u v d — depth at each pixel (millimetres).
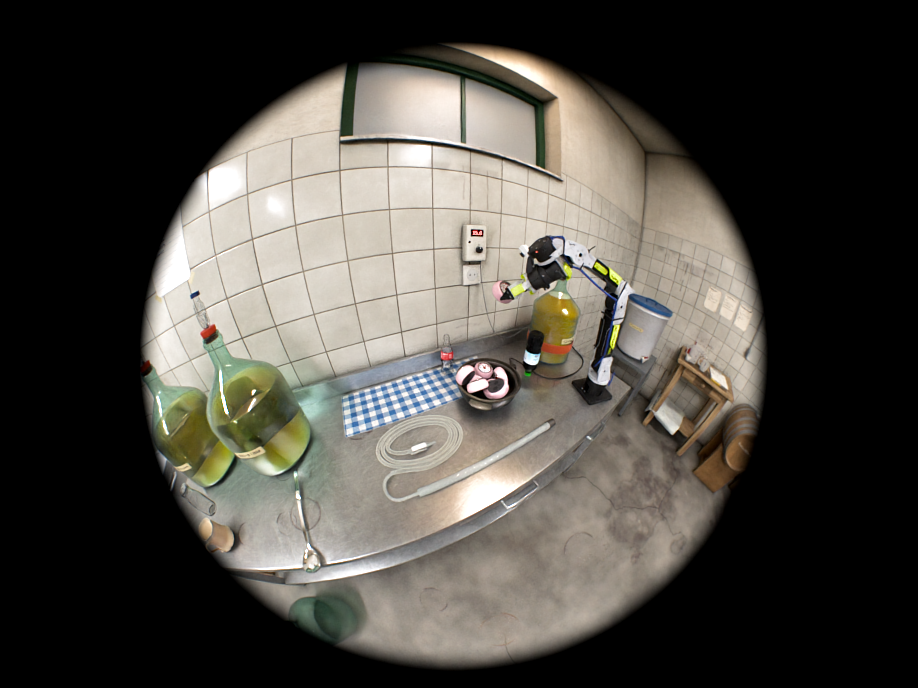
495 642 351
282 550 250
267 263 425
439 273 733
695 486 758
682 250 1001
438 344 898
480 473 506
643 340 1316
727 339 777
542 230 833
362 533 349
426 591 636
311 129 265
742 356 631
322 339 641
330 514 374
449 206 609
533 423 643
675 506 724
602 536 780
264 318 495
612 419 1593
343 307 628
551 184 710
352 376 742
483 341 977
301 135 262
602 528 826
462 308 861
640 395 1811
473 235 673
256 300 454
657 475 1007
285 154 274
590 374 720
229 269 355
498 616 493
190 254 237
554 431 608
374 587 618
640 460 1172
